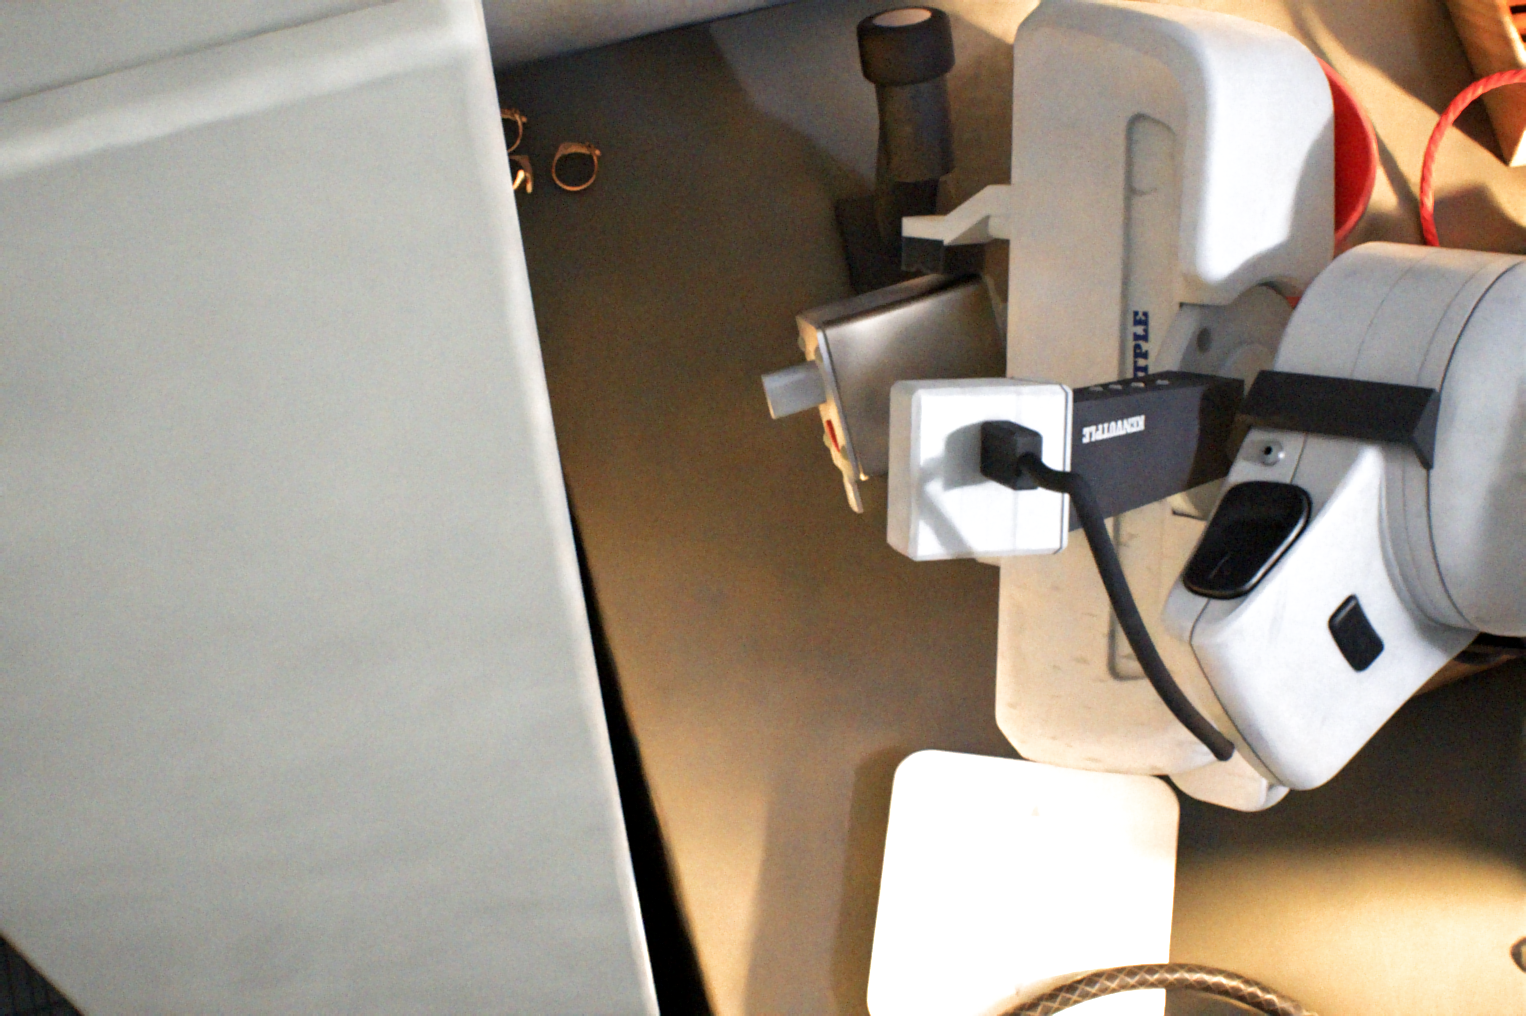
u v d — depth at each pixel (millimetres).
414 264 172
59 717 221
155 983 294
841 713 1000
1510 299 565
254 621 214
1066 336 666
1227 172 619
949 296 705
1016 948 939
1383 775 987
